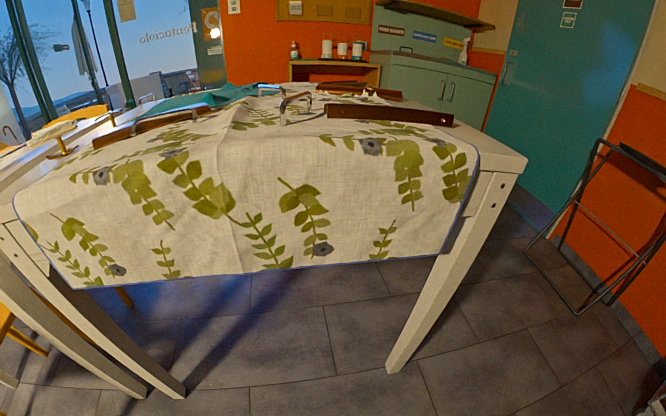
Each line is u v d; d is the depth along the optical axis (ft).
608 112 2.565
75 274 0.878
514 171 0.923
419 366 2.698
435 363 2.717
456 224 1.278
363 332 3.028
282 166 0.760
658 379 2.070
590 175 3.023
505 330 3.007
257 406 2.351
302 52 5.375
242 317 3.132
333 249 1.048
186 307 3.195
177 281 3.522
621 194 2.802
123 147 0.856
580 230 3.796
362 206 0.915
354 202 0.897
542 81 3.697
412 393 2.472
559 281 3.692
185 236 0.872
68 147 1.068
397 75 4.841
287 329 3.034
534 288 3.567
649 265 2.419
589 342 2.749
